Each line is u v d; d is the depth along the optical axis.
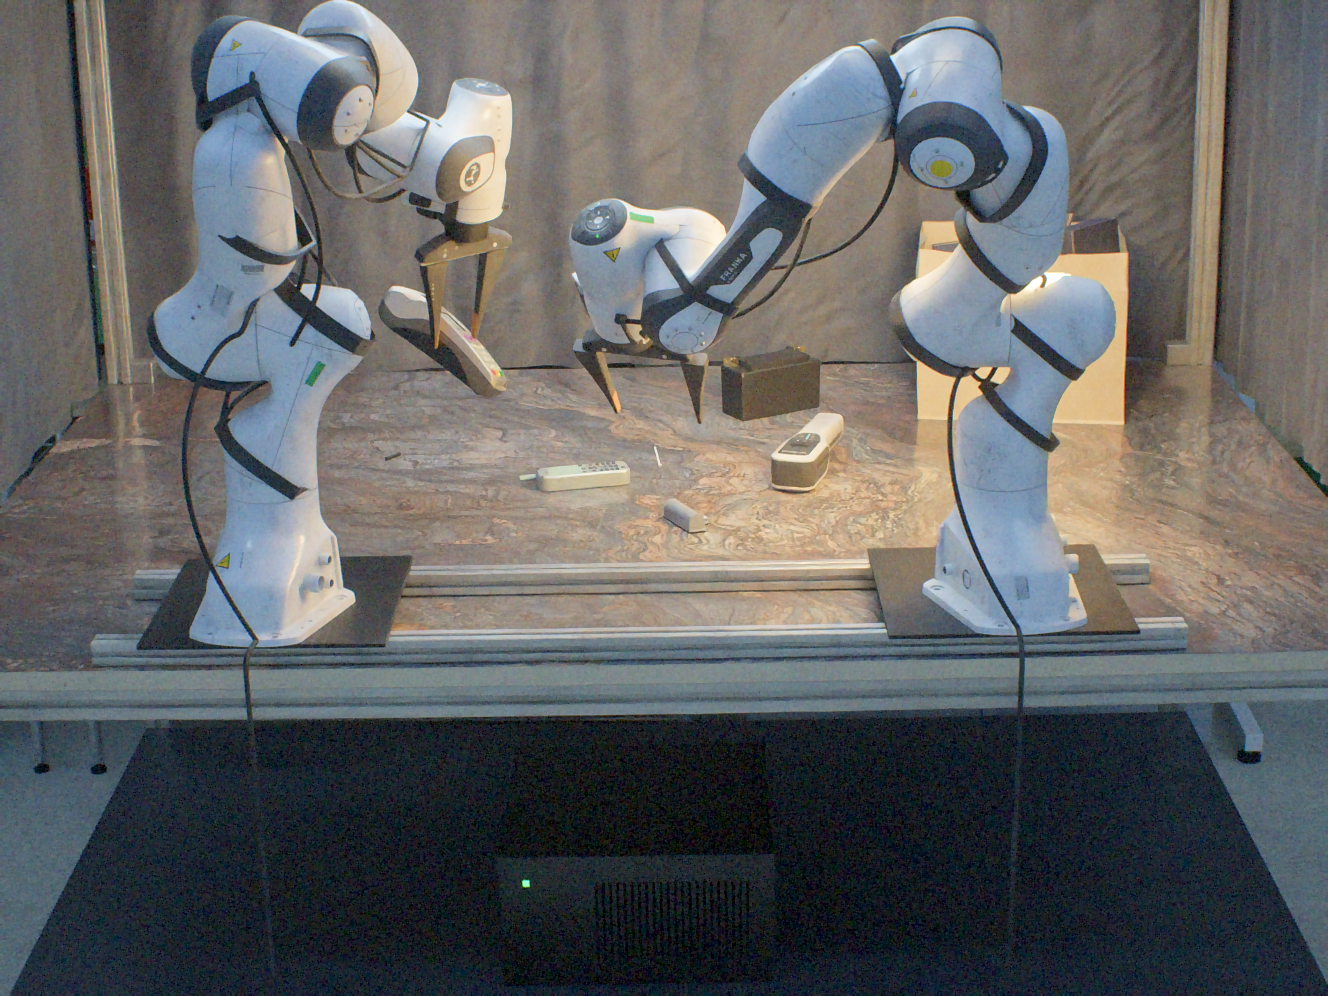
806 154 2.365
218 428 2.607
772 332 3.785
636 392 3.649
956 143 2.254
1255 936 3.172
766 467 3.255
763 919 3.063
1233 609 2.682
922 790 3.663
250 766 3.800
